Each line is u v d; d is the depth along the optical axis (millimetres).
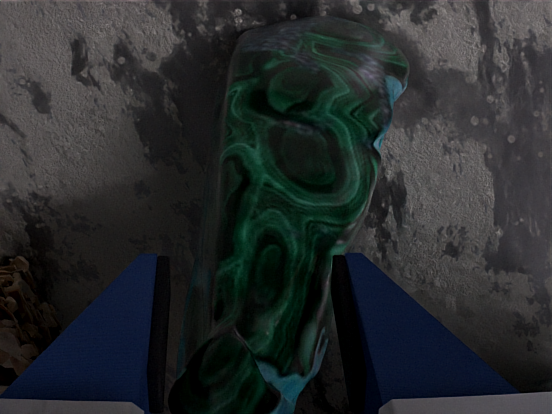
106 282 287
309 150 198
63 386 137
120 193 274
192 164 270
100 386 137
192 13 254
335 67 219
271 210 185
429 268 280
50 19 255
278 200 187
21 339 270
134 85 262
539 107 261
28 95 264
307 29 232
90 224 279
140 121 266
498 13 250
